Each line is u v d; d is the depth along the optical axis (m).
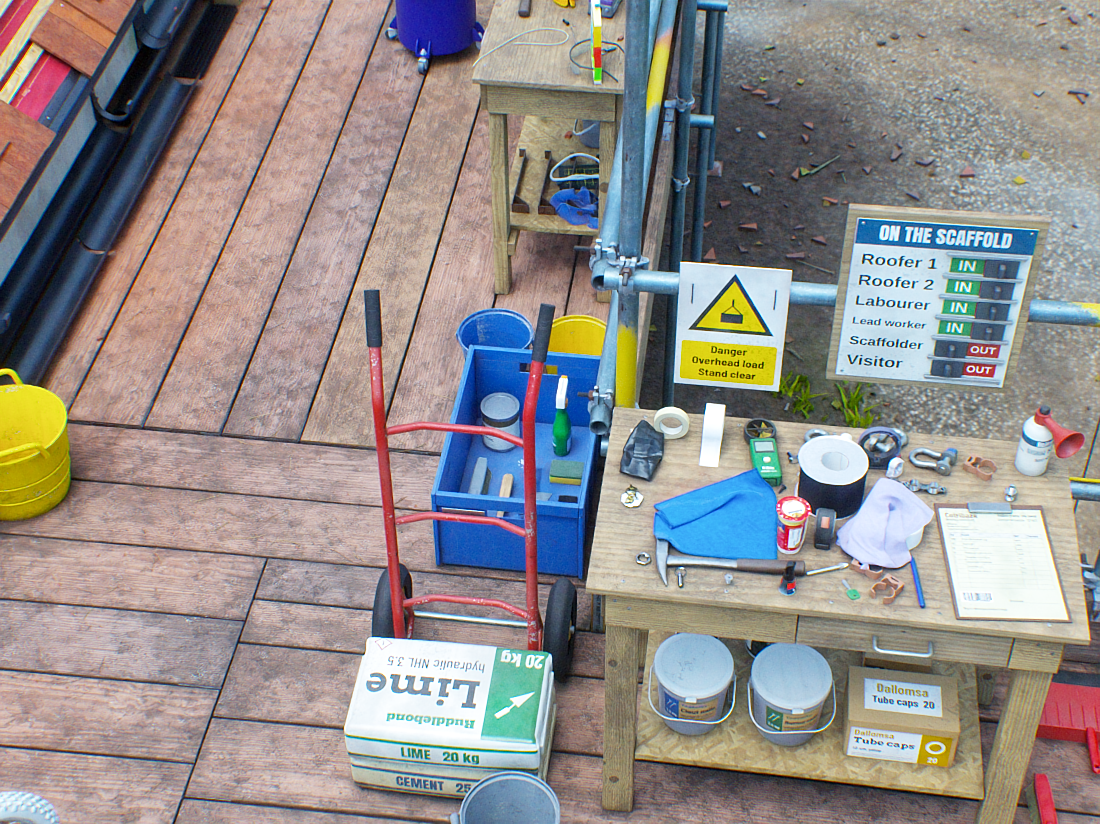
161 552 4.711
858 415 8.787
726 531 3.655
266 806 4.137
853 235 3.612
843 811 4.107
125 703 4.340
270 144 6.148
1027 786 4.164
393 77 6.471
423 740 3.967
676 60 6.203
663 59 5.277
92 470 4.944
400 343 5.352
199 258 5.664
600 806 4.113
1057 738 4.261
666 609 3.579
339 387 5.202
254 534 4.758
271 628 4.514
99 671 4.412
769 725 3.932
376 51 6.604
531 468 3.792
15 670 4.432
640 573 3.572
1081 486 4.036
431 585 4.621
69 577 4.646
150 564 4.679
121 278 5.585
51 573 4.657
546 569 4.627
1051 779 4.180
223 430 5.072
